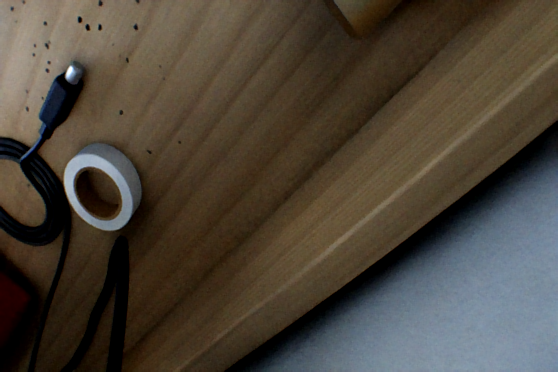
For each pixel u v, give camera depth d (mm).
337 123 198
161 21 188
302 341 182
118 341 177
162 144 219
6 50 207
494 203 136
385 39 176
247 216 233
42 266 283
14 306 267
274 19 180
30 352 342
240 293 192
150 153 223
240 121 206
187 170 224
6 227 267
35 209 258
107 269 273
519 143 118
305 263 156
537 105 112
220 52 190
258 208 229
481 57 139
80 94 212
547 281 102
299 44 183
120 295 192
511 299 108
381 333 144
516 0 142
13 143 231
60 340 324
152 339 271
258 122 204
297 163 212
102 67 203
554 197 116
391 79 184
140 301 283
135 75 202
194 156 220
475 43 149
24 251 279
